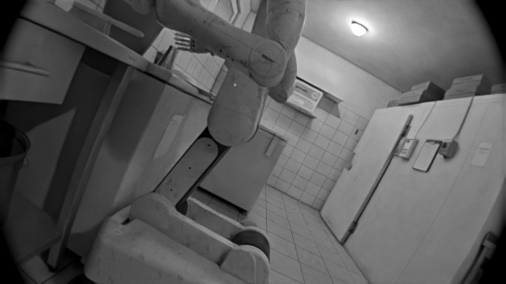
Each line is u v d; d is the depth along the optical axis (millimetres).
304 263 1866
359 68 3852
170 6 516
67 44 422
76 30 400
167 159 1176
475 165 1566
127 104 764
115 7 829
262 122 3961
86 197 794
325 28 3237
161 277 592
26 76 363
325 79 3883
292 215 3018
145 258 592
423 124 2427
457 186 1658
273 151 2158
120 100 703
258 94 694
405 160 2462
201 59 2842
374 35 2773
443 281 1373
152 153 938
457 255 1375
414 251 1767
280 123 3954
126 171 785
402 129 2678
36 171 794
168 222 736
